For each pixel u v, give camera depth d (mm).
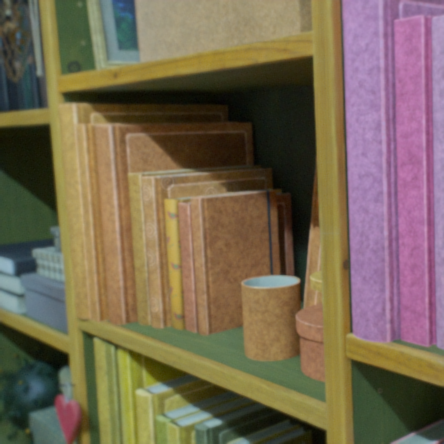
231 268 1114
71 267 1245
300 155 1247
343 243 742
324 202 747
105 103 1266
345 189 739
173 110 1298
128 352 1188
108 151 1137
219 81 1061
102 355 1232
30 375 1673
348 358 759
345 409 762
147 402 1173
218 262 1097
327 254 752
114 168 1143
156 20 982
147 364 1214
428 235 690
